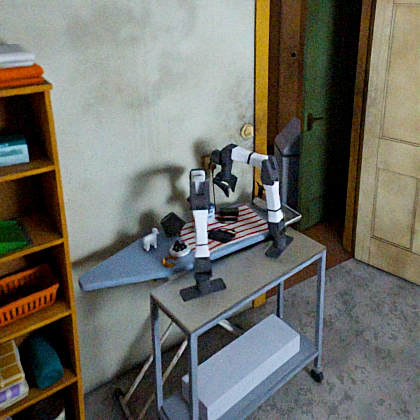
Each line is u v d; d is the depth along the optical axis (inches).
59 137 84.18
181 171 100.71
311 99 144.51
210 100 100.17
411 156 124.26
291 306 124.52
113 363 103.82
